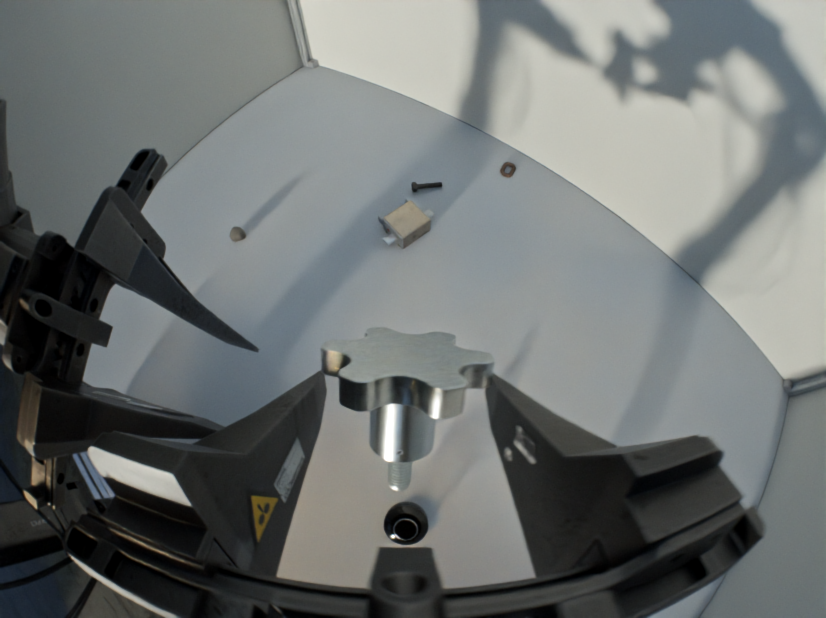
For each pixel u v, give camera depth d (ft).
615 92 1.066
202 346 1.340
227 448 0.220
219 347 1.340
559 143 1.508
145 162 0.365
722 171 0.937
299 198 1.612
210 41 1.353
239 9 1.326
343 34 1.689
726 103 0.714
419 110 1.854
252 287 1.440
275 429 0.263
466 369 0.356
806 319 0.909
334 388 1.291
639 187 1.358
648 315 1.398
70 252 0.288
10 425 2.912
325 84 1.983
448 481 1.167
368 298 1.423
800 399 1.067
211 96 1.661
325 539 1.075
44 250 0.223
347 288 1.438
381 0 1.319
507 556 1.048
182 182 1.692
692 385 1.269
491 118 1.665
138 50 1.007
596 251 1.515
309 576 1.009
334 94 1.931
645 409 1.242
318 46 1.902
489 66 1.375
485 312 1.403
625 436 1.205
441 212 1.576
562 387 1.290
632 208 1.487
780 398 1.196
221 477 0.182
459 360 0.362
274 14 1.548
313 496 1.137
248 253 1.502
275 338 1.359
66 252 0.279
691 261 1.410
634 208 1.477
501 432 0.343
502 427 0.341
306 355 1.335
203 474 0.164
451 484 1.163
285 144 1.761
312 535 1.078
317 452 1.200
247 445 0.228
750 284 1.157
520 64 1.261
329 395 1.280
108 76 0.955
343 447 1.210
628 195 1.446
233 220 1.573
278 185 1.647
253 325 1.377
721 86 0.681
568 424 0.269
